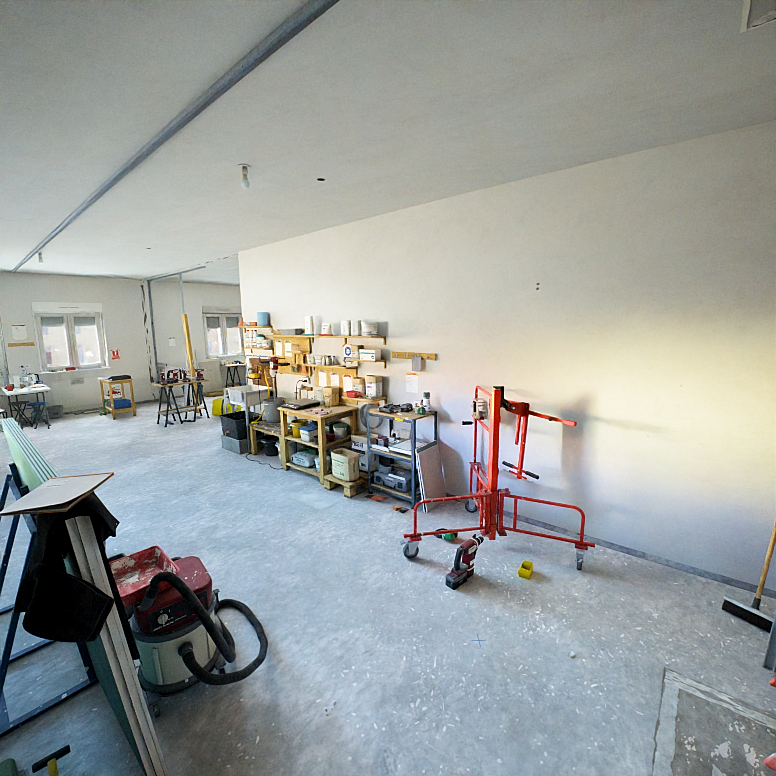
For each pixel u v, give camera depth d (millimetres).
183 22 1379
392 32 1461
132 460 5111
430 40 1507
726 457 2424
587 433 2957
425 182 3079
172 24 1386
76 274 7656
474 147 2465
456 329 3581
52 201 3281
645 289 2596
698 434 2506
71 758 1508
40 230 4216
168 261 6474
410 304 3882
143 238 4772
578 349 2923
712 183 2296
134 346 8806
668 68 1665
